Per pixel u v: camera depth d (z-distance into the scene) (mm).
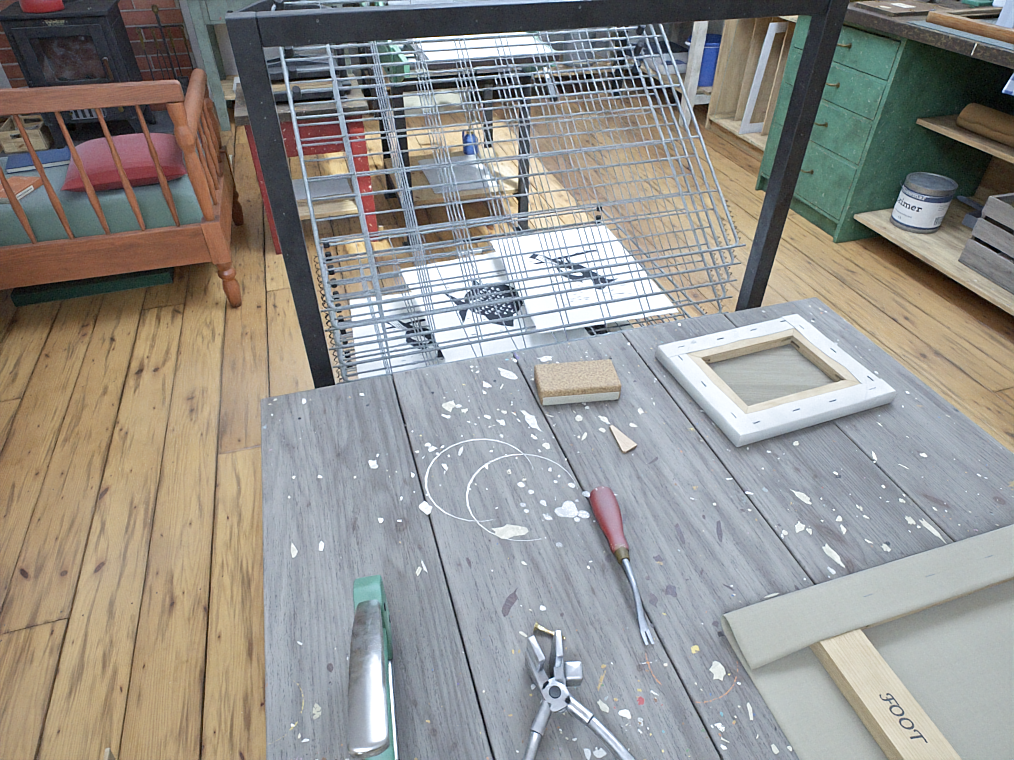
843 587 635
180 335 2378
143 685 1376
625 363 949
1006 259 2364
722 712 565
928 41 2311
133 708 1339
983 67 2614
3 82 4072
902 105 2606
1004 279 2381
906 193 2704
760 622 609
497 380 917
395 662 597
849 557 690
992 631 625
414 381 913
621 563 671
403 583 662
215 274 2706
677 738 548
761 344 961
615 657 602
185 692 1365
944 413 869
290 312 2488
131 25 4050
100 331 2381
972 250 2485
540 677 553
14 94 1901
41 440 1942
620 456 803
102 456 1893
